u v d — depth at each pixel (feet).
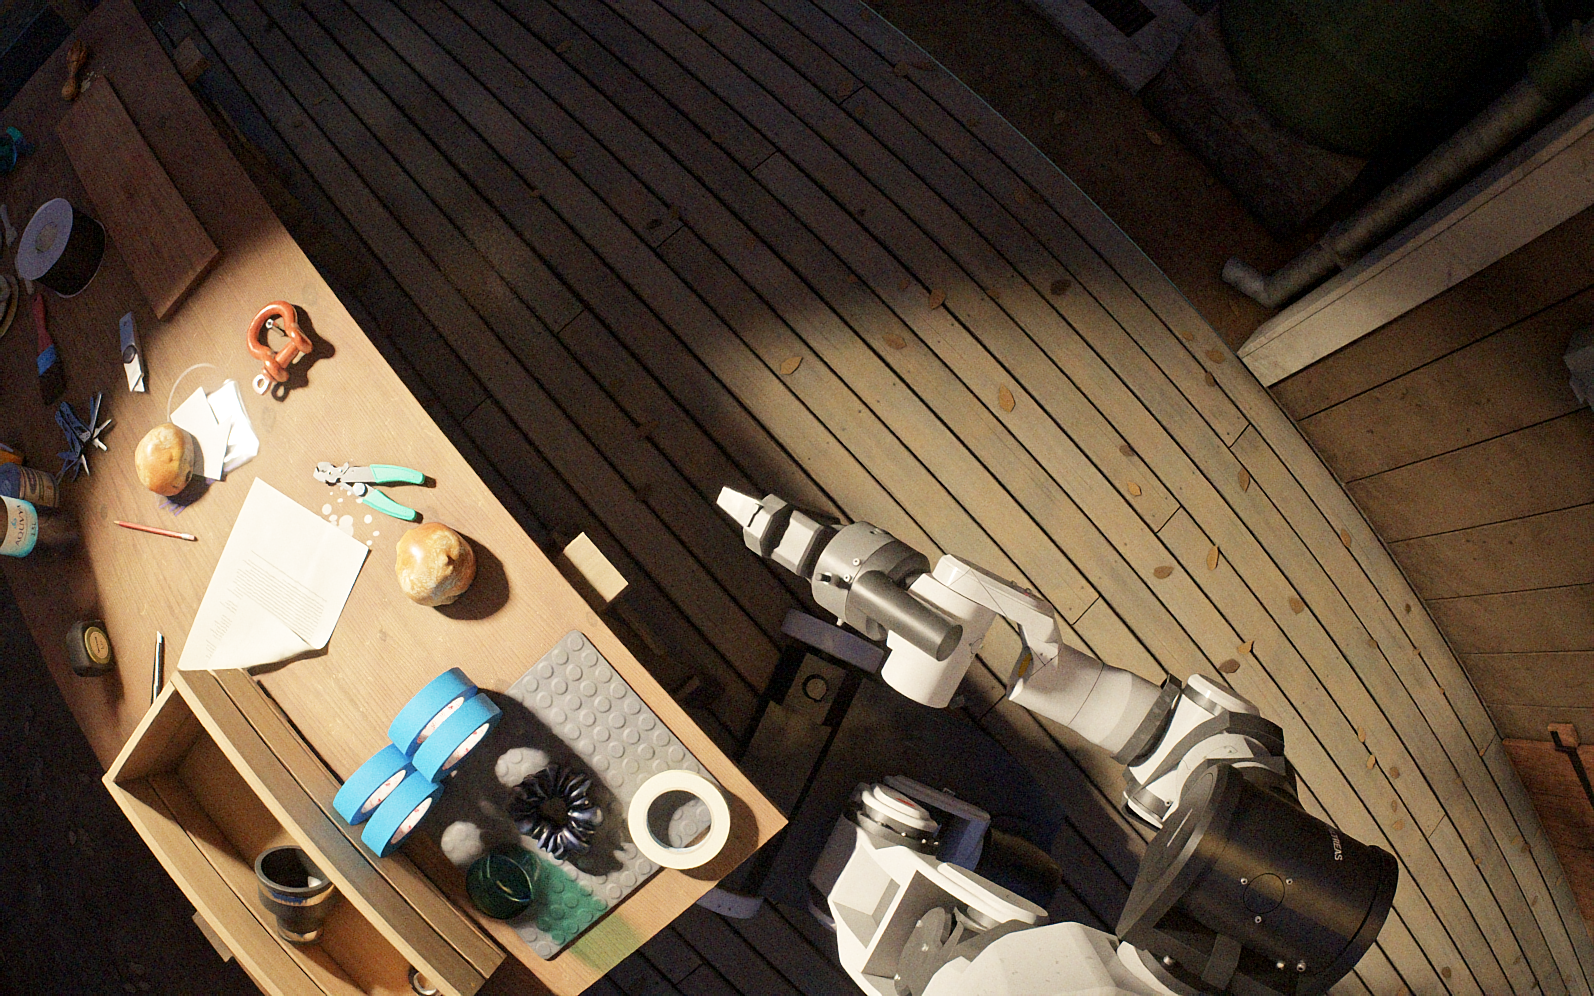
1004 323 6.217
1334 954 1.275
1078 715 2.385
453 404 6.178
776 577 6.145
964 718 5.862
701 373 6.184
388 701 3.408
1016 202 6.344
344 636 3.444
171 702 2.855
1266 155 5.674
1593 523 3.610
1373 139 4.683
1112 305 6.233
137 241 3.646
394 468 3.486
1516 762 5.580
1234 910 1.377
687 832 3.323
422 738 3.227
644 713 3.385
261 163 4.903
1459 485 4.723
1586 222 2.599
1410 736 5.761
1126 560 6.027
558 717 3.385
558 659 3.414
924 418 6.131
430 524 3.380
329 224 6.391
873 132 6.436
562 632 3.441
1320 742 5.828
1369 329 4.602
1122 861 5.706
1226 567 5.971
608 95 6.506
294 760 3.135
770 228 6.321
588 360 6.206
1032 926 2.029
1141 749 2.380
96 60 3.912
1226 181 6.299
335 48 6.640
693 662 5.933
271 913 3.057
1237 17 4.824
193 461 3.485
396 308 6.282
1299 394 5.817
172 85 3.846
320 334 3.616
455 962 2.861
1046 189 6.357
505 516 3.502
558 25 6.601
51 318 3.671
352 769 3.371
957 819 4.964
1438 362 4.258
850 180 6.372
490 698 3.409
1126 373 6.163
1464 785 5.697
